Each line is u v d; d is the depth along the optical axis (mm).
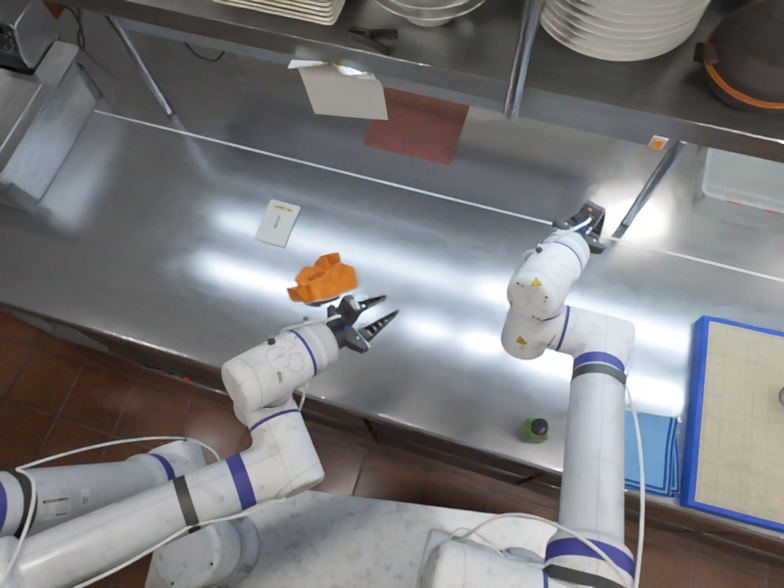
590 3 776
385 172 1879
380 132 1932
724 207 1693
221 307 1733
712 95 874
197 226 1833
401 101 1974
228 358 1676
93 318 1735
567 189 1832
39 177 1854
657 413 1576
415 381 1632
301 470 1062
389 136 1925
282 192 1866
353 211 1832
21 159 1764
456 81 927
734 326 1602
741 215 1707
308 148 1922
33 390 2520
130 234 1832
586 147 1884
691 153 1862
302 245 1796
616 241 1762
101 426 2453
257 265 1778
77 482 1162
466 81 920
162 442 2420
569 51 913
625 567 836
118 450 2415
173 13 981
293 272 1765
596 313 1199
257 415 1101
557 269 1100
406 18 936
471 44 925
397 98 1979
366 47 931
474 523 1623
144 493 1005
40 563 910
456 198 1835
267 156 1917
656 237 1762
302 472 1061
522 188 1839
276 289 1747
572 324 1175
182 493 1001
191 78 2045
